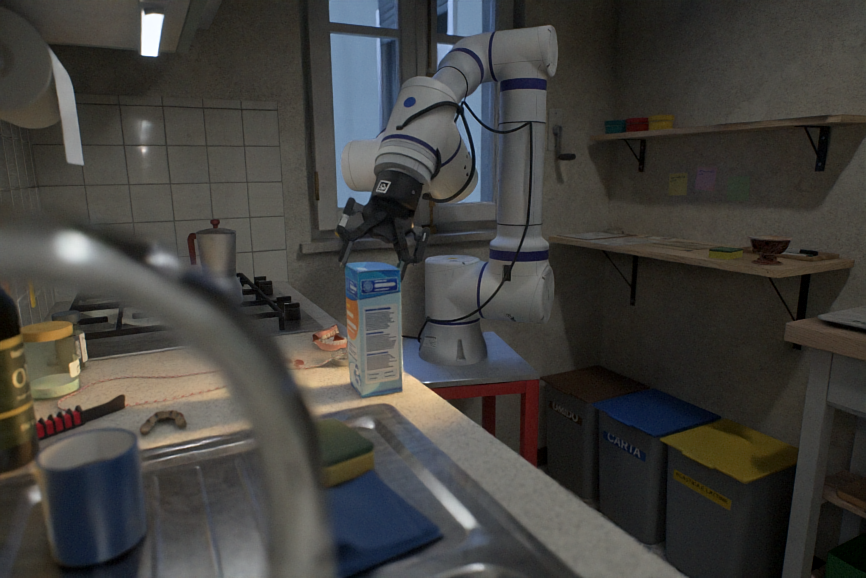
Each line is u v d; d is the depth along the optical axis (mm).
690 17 1891
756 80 1713
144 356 1045
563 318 2310
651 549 1853
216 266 1201
